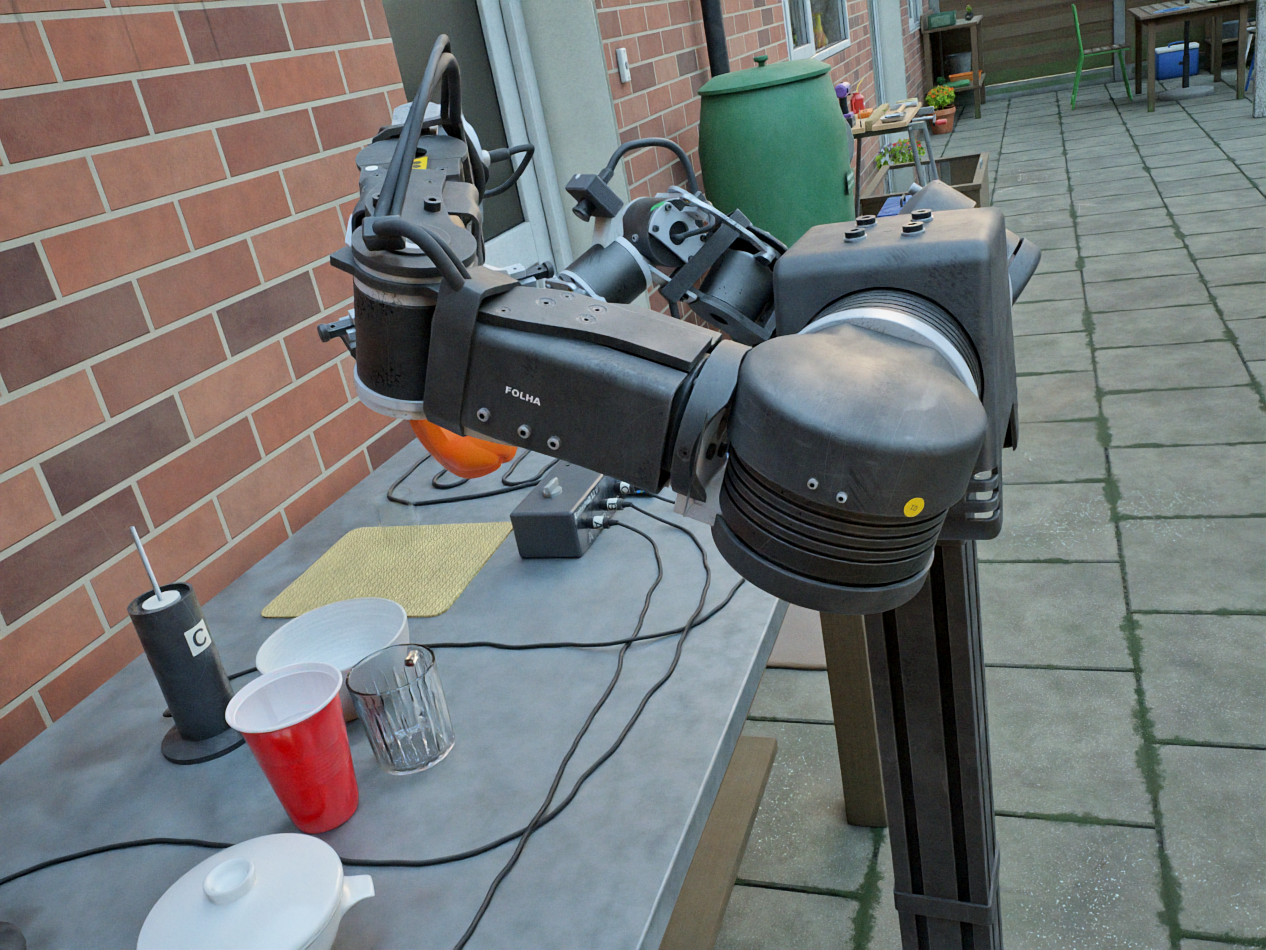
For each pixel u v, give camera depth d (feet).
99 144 4.159
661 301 10.137
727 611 3.576
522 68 9.037
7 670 3.725
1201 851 5.562
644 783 2.841
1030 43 35.291
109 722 3.664
